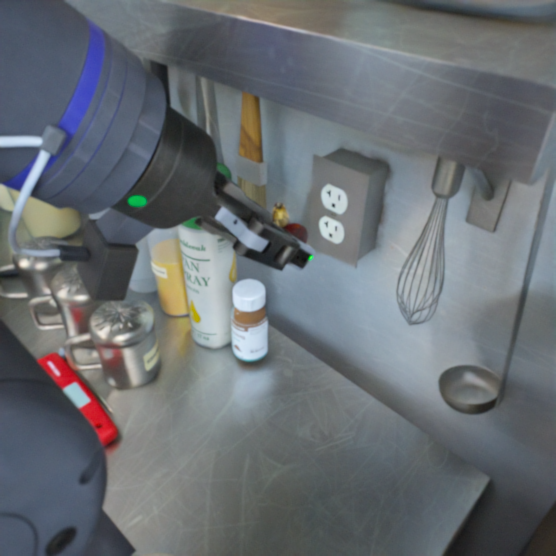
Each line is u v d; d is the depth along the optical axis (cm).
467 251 49.4
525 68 17.0
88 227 33.5
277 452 51.6
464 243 49.2
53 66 22.0
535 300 46.6
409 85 19.0
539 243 40.4
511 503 60.7
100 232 32.4
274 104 59.1
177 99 72.5
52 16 22.3
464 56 18.2
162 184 28.8
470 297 51.6
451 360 57.3
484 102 17.4
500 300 49.2
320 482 49.0
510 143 17.3
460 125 18.3
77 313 59.5
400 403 67.2
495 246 47.0
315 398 57.1
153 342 56.9
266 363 61.2
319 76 21.8
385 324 62.3
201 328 61.3
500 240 46.4
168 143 28.3
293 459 51.0
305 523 45.8
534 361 49.6
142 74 26.2
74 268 61.2
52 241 66.0
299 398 57.0
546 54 18.6
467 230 48.3
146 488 48.3
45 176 24.5
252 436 53.0
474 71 17.1
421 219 51.5
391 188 52.4
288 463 50.6
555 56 18.4
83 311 59.4
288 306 75.9
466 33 21.3
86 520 14.6
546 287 45.3
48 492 12.9
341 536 44.9
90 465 14.4
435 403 62.3
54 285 59.2
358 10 25.2
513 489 59.4
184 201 30.3
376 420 54.9
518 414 53.9
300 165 60.5
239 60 24.9
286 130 59.6
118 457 51.0
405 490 48.5
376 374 68.1
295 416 55.1
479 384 53.4
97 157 24.7
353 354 69.7
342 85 21.2
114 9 30.5
